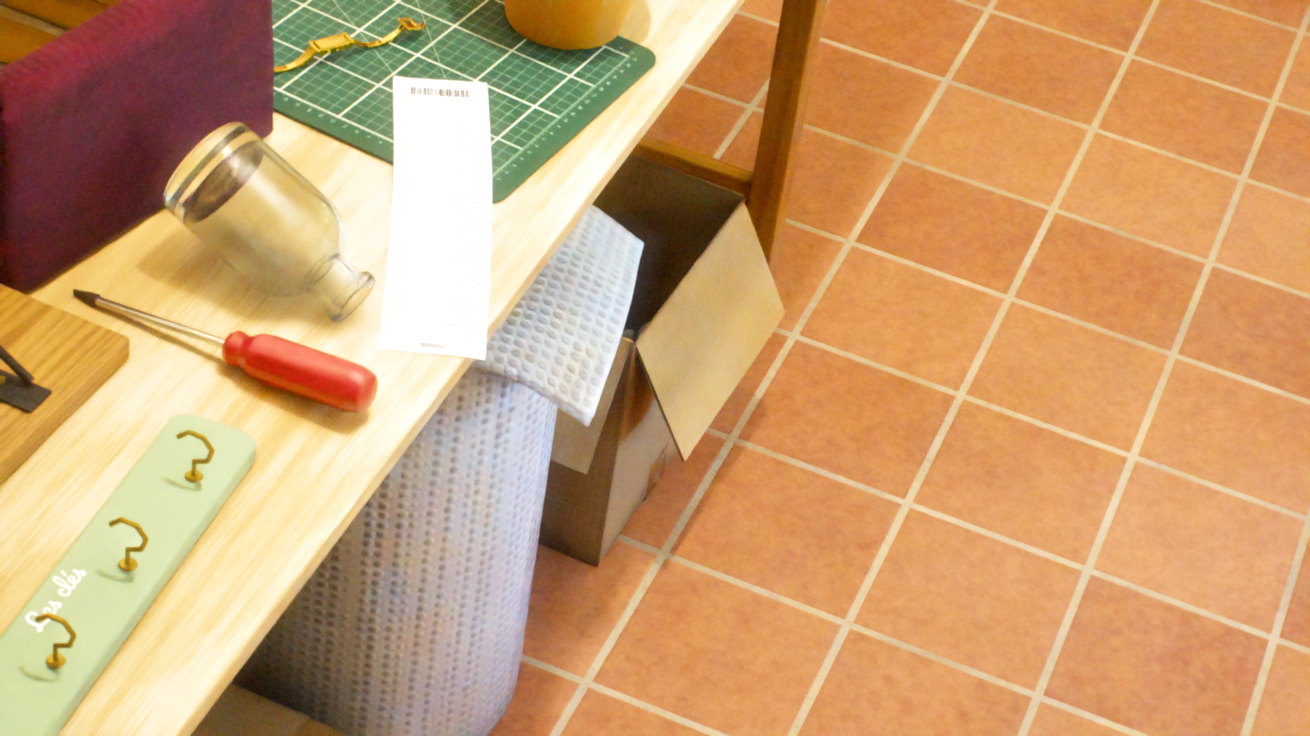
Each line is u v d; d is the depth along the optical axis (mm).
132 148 1631
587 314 2093
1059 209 3161
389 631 2203
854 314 2948
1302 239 3180
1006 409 2854
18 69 1540
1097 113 3336
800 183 3131
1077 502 2751
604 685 2461
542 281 2108
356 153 1767
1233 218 3195
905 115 3274
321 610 2202
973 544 2680
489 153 1781
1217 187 3242
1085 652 2580
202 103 1676
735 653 2515
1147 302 3039
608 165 1796
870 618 2577
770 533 2652
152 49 1611
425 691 2268
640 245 2214
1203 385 2933
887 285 2998
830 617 2570
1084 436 2836
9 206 1558
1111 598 2645
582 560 2581
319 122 1783
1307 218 3216
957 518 2707
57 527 1459
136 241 1663
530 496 2211
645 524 2638
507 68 1864
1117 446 2831
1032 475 2775
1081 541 2705
